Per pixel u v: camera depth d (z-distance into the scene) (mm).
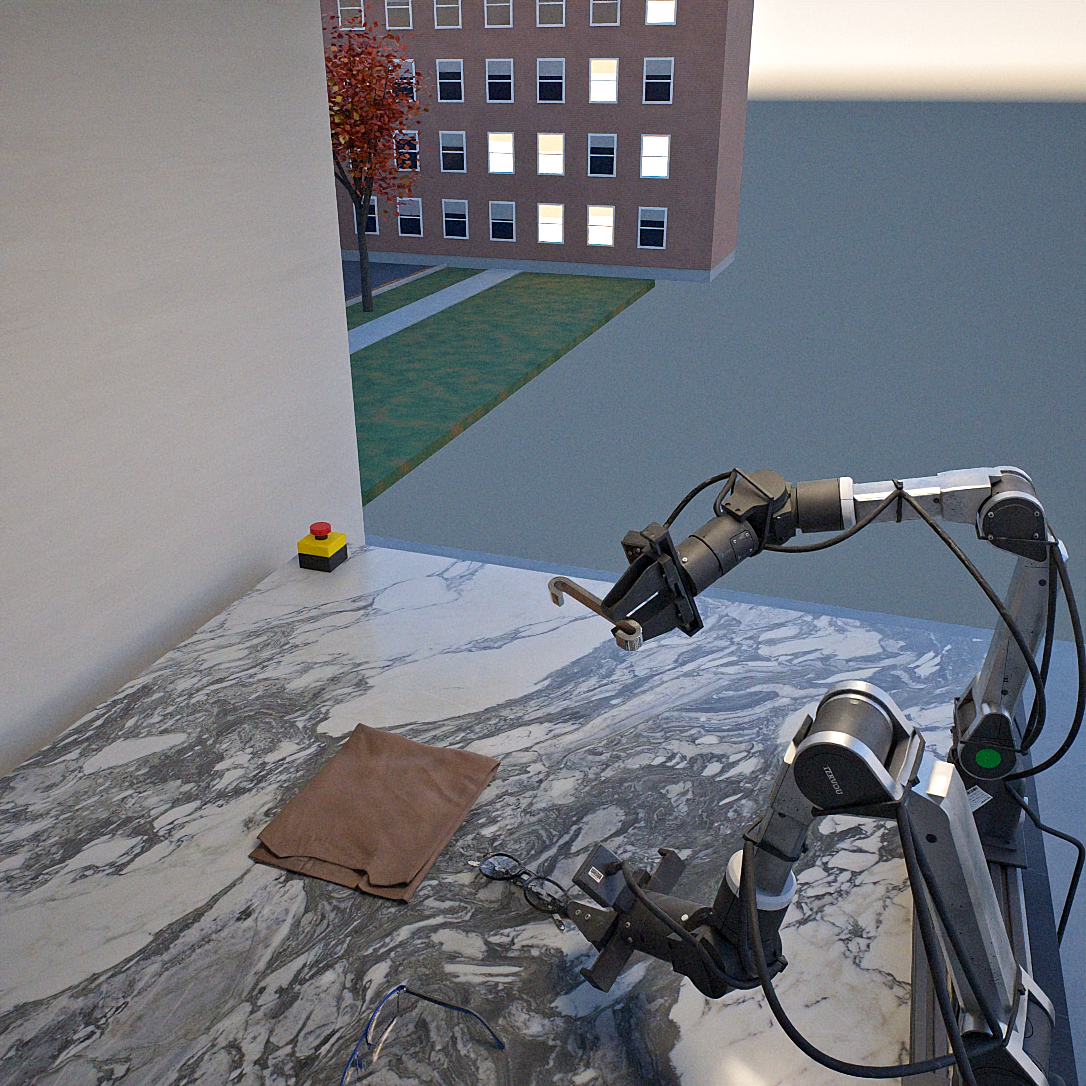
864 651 1660
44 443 1482
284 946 1101
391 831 1255
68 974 1068
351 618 1764
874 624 1741
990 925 750
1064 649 3407
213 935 1116
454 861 1220
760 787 1345
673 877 1030
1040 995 814
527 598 1830
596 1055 978
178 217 1685
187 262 1721
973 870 737
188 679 1587
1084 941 2263
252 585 2037
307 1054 980
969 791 1180
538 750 1419
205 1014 1022
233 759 1402
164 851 1236
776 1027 1007
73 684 1604
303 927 1126
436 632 1719
